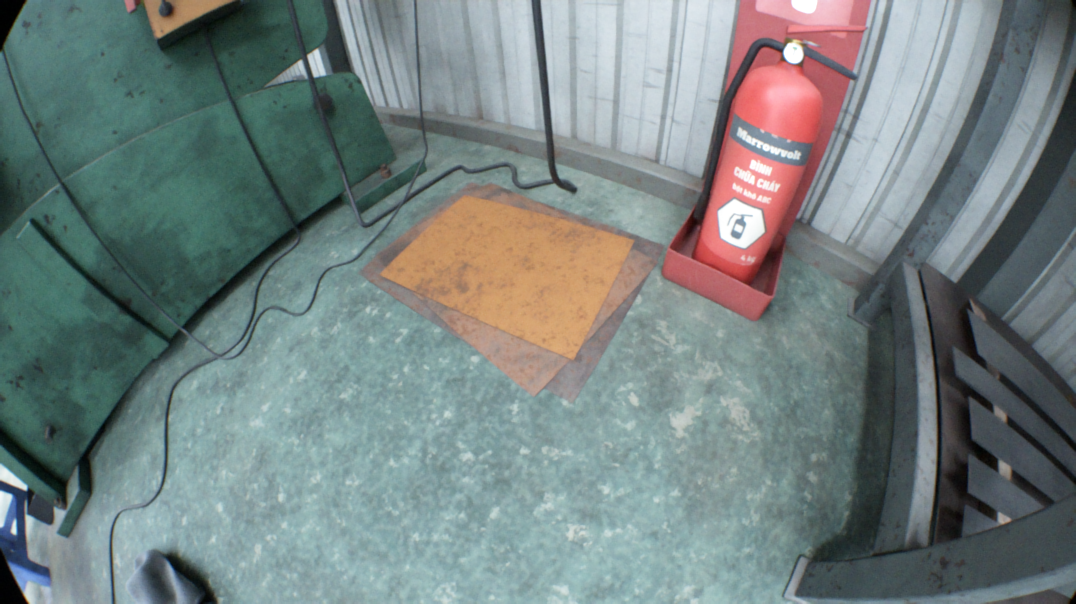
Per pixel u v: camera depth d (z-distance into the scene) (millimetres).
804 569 269
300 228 789
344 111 685
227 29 364
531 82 817
